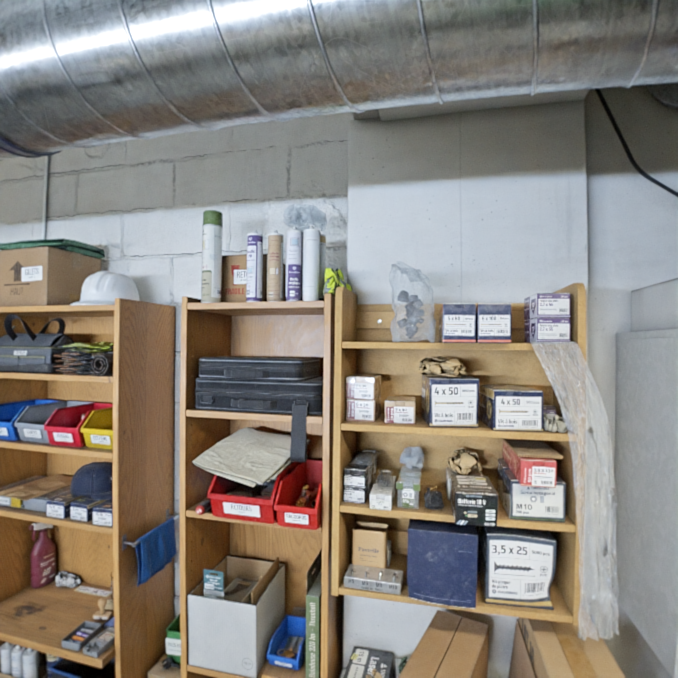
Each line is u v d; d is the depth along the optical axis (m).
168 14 0.522
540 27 0.465
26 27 0.567
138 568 1.425
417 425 1.095
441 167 1.285
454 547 1.017
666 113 1.214
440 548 1.024
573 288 1.021
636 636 1.209
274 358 1.363
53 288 1.515
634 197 1.233
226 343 1.593
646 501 1.031
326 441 1.224
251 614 1.278
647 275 1.222
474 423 1.066
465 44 0.492
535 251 1.221
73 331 1.802
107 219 1.794
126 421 1.428
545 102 1.215
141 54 0.553
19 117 0.649
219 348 1.542
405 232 1.307
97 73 0.578
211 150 1.686
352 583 1.098
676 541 0.890
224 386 1.325
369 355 1.320
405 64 0.522
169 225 1.723
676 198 1.206
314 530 1.230
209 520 1.472
